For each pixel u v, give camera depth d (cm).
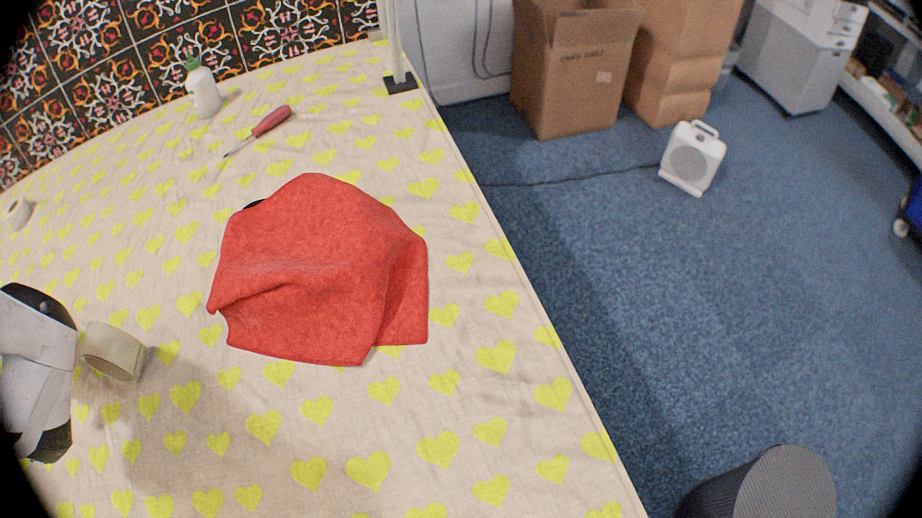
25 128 66.8
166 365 48.3
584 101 171.0
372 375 49.1
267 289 47.0
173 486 38.6
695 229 153.7
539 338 52.0
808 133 197.5
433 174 68.5
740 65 221.3
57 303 30.2
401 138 74.0
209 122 80.2
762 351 122.5
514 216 157.2
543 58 154.0
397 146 72.7
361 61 91.0
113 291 54.9
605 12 135.9
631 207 160.0
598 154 177.6
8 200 70.5
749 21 199.5
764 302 133.7
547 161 174.5
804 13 160.0
